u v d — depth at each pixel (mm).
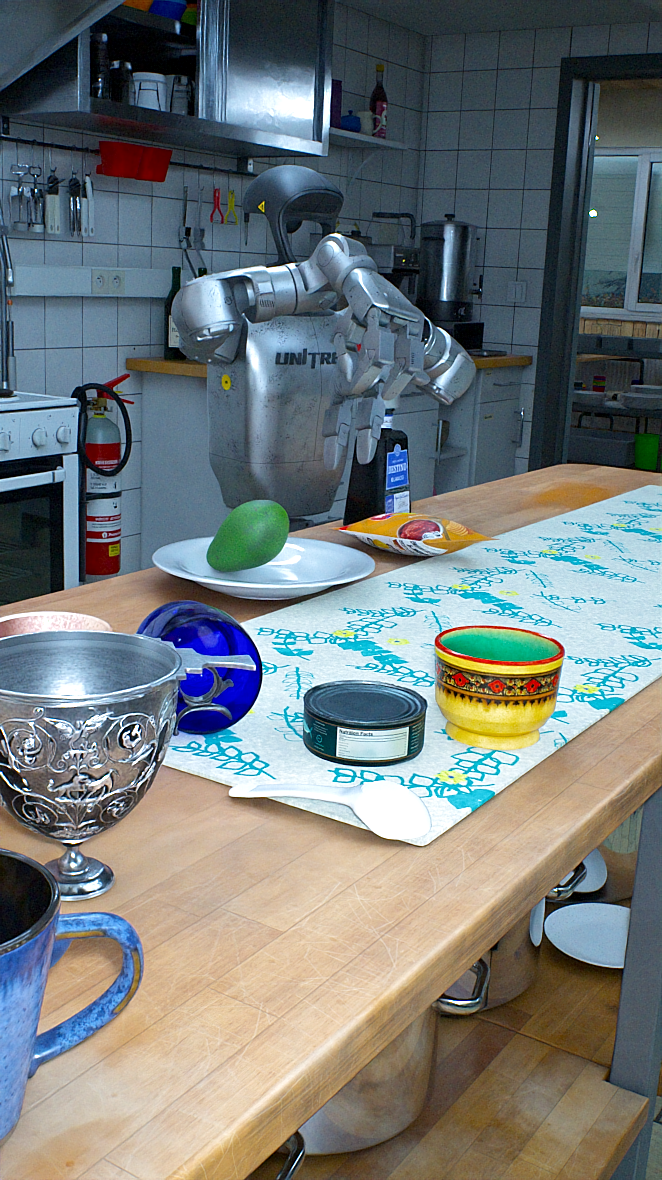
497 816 761
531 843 726
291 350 1690
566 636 1144
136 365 4049
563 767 843
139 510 4263
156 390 4126
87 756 584
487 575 1367
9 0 3126
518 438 5394
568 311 5298
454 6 4684
